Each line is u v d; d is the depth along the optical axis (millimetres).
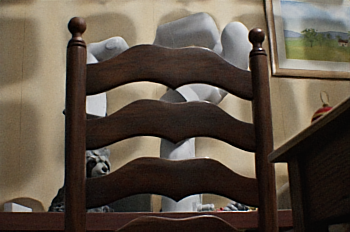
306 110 2507
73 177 1110
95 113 1690
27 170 2170
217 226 1142
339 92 2574
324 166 892
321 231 934
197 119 1181
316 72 2560
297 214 956
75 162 1117
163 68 1188
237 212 1453
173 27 1711
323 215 888
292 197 978
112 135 1146
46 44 2347
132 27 2454
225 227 1148
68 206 1100
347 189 817
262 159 1205
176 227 1119
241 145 1203
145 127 1155
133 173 1131
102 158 1538
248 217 1455
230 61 1624
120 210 1719
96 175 1511
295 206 965
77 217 1094
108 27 2430
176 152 1582
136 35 2446
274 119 2460
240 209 1506
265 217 1178
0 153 2167
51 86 2295
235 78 1233
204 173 1159
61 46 2358
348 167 816
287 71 2528
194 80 1198
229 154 2366
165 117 1166
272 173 1201
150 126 1157
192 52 1211
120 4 2477
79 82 1155
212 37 1734
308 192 942
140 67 1182
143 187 1127
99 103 1707
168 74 1188
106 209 1564
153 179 1133
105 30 2423
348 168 816
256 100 1236
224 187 1167
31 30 2352
